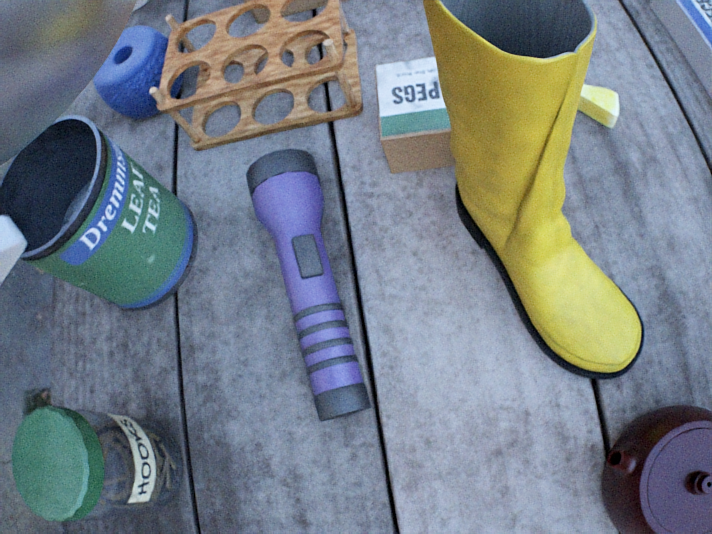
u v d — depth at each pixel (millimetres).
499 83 178
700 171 347
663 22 393
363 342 366
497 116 200
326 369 325
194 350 384
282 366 367
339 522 324
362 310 371
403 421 338
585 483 300
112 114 489
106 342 403
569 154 374
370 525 320
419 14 447
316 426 348
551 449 312
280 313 380
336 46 364
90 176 382
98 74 417
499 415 327
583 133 377
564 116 191
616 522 268
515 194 260
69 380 400
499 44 239
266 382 365
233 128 444
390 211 388
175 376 382
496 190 268
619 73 388
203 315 392
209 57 390
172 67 396
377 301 368
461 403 334
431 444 330
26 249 324
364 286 374
